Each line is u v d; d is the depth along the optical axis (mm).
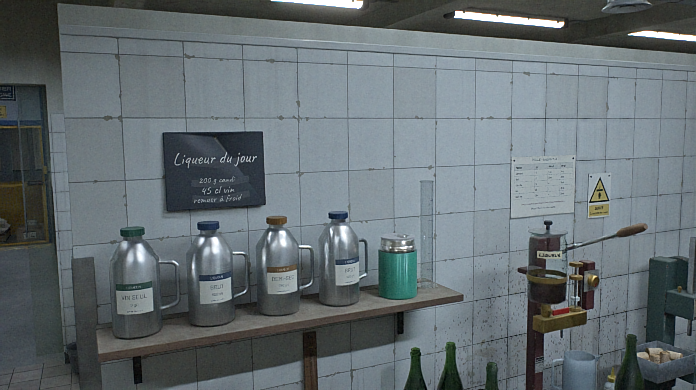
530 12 4709
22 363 4442
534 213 1959
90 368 1373
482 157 1843
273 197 1544
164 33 1380
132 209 1388
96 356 1377
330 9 4510
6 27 4055
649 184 2213
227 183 1472
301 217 1585
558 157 1985
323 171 1602
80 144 1325
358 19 4842
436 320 1821
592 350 2155
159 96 1392
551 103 1952
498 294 1925
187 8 4404
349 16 4787
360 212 1665
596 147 2067
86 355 1367
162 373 1456
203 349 1497
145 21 1366
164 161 1402
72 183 1325
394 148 1696
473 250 1861
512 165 1897
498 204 1890
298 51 1538
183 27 1406
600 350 2175
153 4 4253
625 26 4729
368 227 1681
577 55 1991
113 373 1403
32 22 4123
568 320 1615
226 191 1472
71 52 1300
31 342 4899
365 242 1575
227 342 1524
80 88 1314
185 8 4403
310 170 1584
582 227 2072
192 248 1341
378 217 1693
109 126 1349
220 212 1484
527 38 5771
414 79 1705
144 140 1386
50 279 7086
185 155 1422
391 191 1705
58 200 4299
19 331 5182
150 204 1406
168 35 1385
